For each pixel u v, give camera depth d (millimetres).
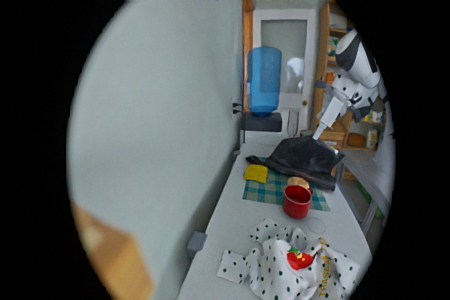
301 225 442
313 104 2254
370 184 562
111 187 230
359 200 1766
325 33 1691
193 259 370
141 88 279
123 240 51
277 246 311
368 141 1922
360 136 1928
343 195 566
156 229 350
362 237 377
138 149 285
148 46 282
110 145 224
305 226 438
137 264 55
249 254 351
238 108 1277
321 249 304
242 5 1161
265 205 524
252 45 2041
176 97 400
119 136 240
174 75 381
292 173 623
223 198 561
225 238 416
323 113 554
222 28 724
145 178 309
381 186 509
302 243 363
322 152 630
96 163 202
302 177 606
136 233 287
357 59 363
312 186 604
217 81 713
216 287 308
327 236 400
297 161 692
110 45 200
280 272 277
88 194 189
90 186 192
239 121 1364
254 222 462
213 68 649
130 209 271
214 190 776
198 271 338
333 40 1842
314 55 2051
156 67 313
